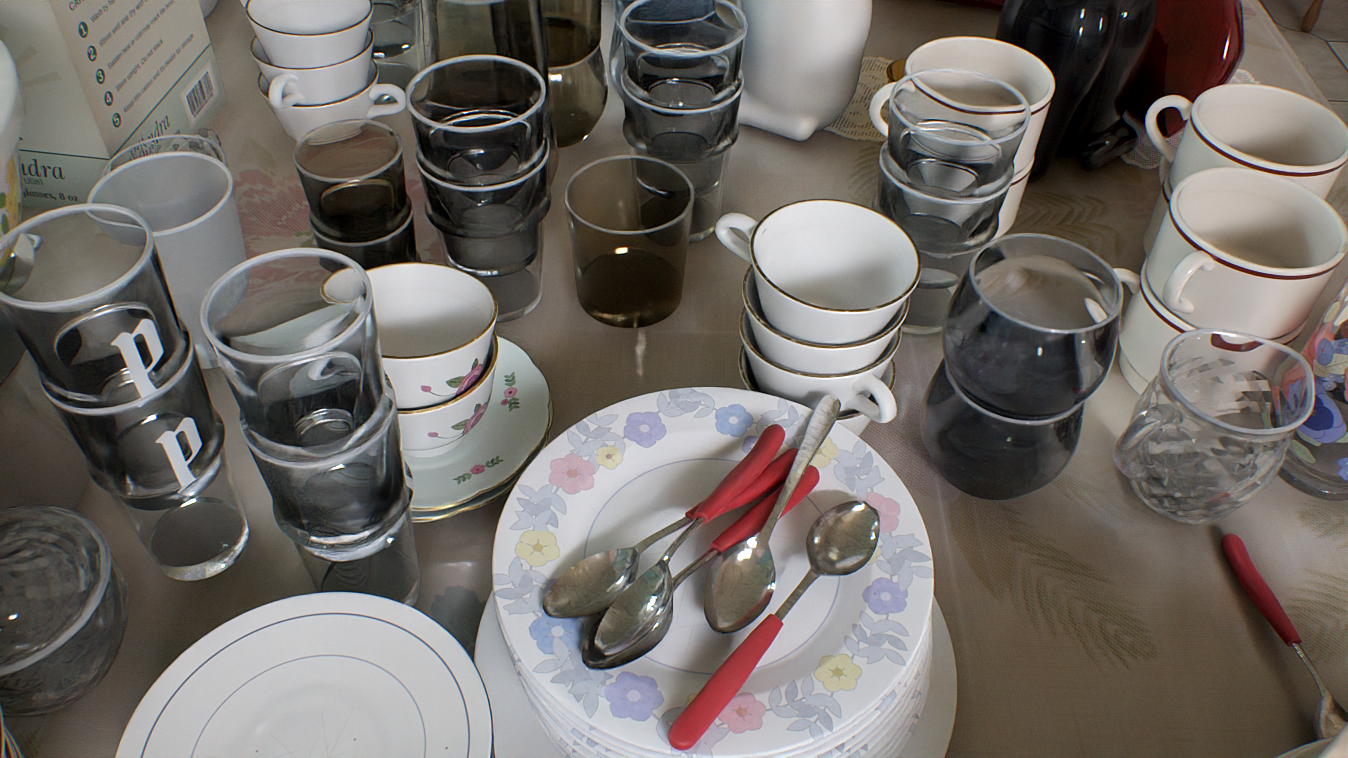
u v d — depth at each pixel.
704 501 0.526
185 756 0.478
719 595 0.512
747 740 0.464
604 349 0.728
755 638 0.484
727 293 0.768
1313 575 0.614
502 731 0.522
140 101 0.804
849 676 0.485
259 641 0.514
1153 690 0.565
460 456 0.645
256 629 0.516
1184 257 0.613
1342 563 0.620
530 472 0.557
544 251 0.796
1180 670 0.573
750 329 0.635
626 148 0.885
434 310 0.647
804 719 0.470
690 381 0.710
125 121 0.789
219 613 0.587
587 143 0.889
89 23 0.735
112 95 0.770
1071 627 0.590
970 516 0.639
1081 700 0.560
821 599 0.518
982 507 0.644
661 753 0.466
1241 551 0.614
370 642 0.516
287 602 0.524
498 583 0.513
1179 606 0.599
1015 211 0.781
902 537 0.533
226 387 0.699
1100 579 0.611
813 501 0.556
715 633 0.506
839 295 0.628
